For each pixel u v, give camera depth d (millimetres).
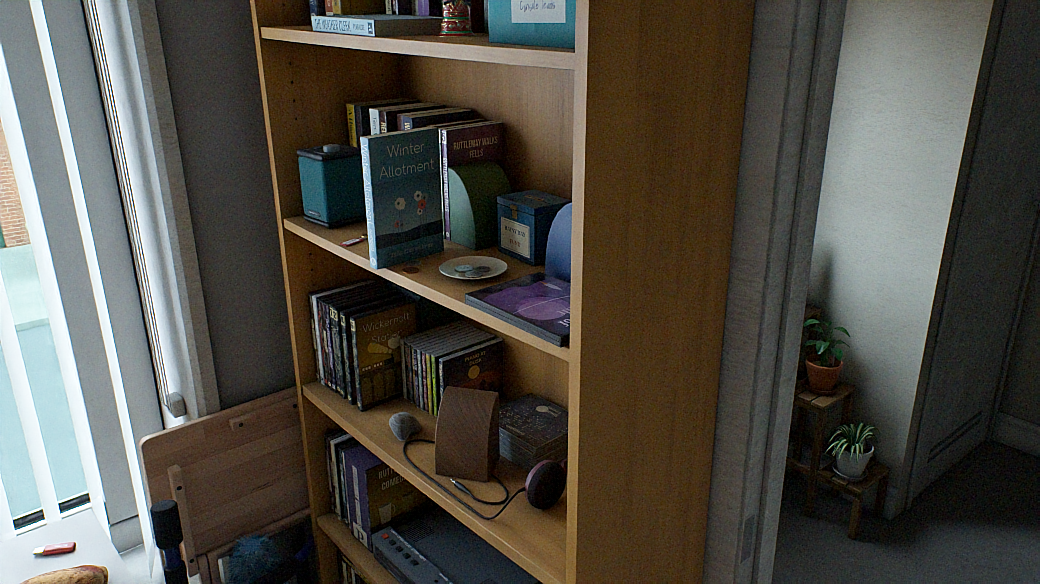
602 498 1025
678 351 1050
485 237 1296
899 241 2608
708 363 1106
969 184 2485
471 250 1294
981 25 2292
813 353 2908
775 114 984
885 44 2499
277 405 1672
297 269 1527
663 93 895
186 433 1573
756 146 1010
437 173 1242
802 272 1085
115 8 1382
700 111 947
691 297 1037
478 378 1486
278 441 1714
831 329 2867
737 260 1069
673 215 966
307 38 1234
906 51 2458
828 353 2899
